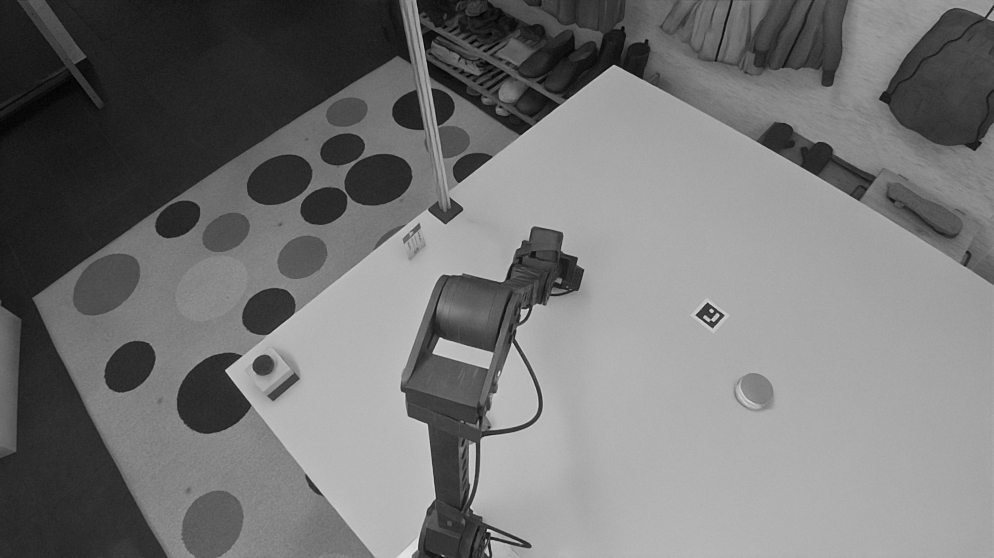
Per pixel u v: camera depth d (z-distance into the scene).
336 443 1.014
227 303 2.038
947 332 1.055
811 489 0.919
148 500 1.661
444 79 2.654
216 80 2.774
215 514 1.635
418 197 2.256
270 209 2.270
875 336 1.062
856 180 1.612
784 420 0.987
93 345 1.973
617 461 0.969
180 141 2.542
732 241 1.202
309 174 2.362
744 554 0.874
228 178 2.380
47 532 1.623
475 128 2.452
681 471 0.952
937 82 1.233
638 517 0.917
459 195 1.312
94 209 2.347
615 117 1.426
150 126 2.618
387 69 2.709
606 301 1.140
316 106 2.593
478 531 0.784
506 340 0.524
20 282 2.158
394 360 1.096
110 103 2.746
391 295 1.176
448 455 0.566
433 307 0.528
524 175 1.335
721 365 1.052
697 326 1.098
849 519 0.888
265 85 2.720
